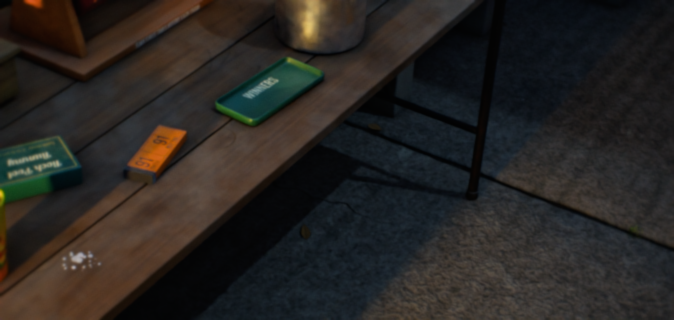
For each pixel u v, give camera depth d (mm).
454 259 2915
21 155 1844
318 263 2873
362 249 2924
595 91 3575
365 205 3067
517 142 3335
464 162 3243
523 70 3648
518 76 3618
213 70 2135
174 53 2174
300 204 3053
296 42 2193
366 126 3354
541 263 2923
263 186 1893
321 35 2172
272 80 2113
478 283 2849
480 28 3779
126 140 1948
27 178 1799
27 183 1798
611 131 3409
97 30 2187
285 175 3146
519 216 3069
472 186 3085
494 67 2879
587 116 3464
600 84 3609
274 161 1926
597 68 3682
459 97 3503
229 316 2708
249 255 2882
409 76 3390
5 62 1961
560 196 3148
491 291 2833
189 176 1881
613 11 3985
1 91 1977
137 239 1752
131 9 2257
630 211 3110
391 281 2836
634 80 3640
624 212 3106
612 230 3043
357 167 3195
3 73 1966
